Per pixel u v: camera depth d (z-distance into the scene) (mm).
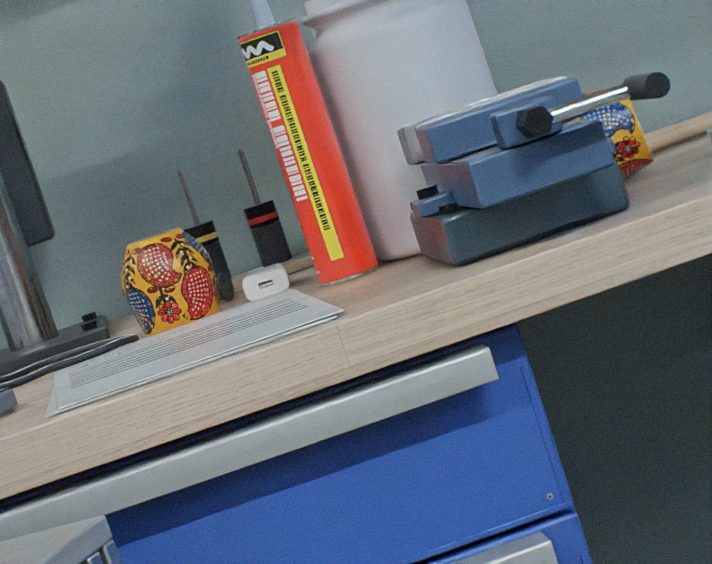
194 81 2102
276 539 1480
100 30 2090
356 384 1476
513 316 1446
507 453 1489
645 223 1448
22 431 1426
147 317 1786
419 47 1682
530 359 2152
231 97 2106
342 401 1442
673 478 2175
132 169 2104
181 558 1476
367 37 1683
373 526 1485
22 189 1971
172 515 1473
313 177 1688
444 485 1487
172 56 2098
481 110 1514
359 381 1476
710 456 2176
